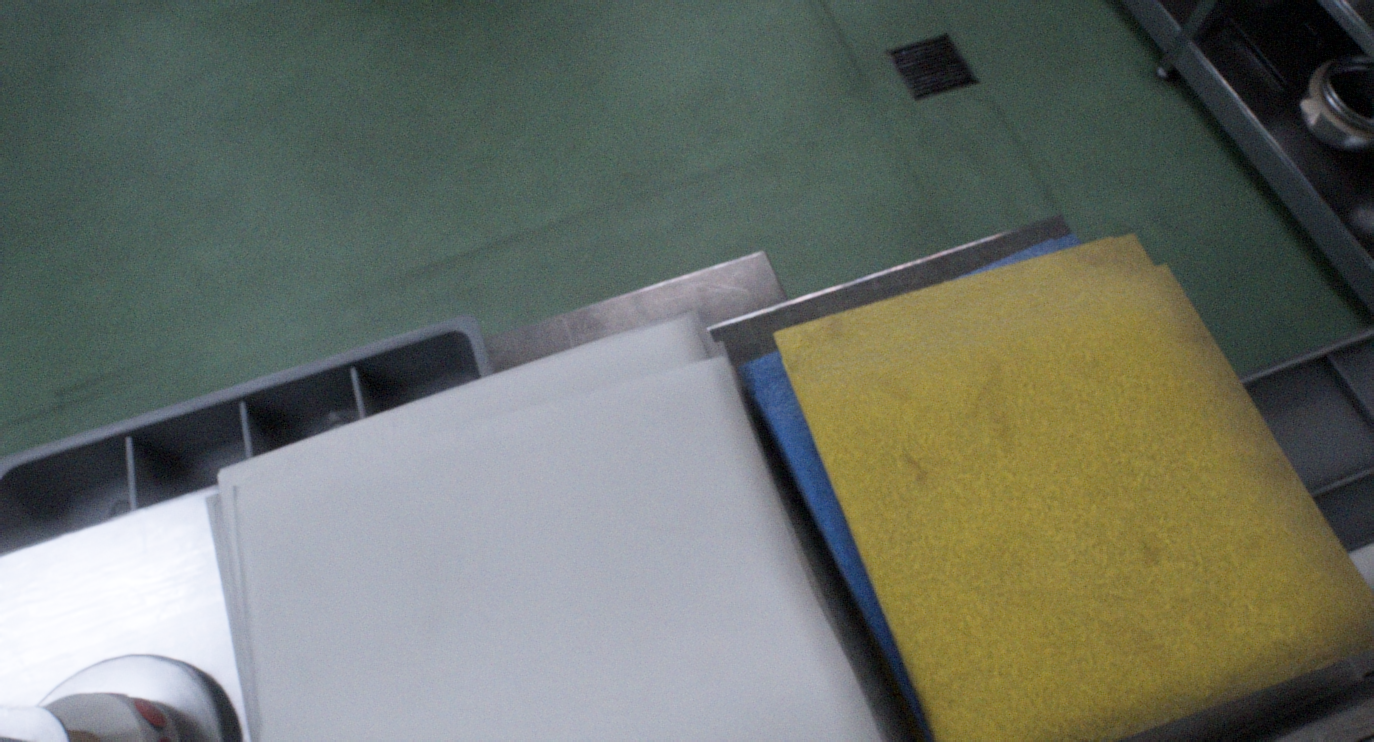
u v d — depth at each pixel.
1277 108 2.132
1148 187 2.220
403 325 2.071
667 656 0.319
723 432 0.370
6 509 0.879
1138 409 0.365
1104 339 0.381
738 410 0.375
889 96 2.363
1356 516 0.476
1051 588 0.334
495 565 0.346
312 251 2.167
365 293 2.111
